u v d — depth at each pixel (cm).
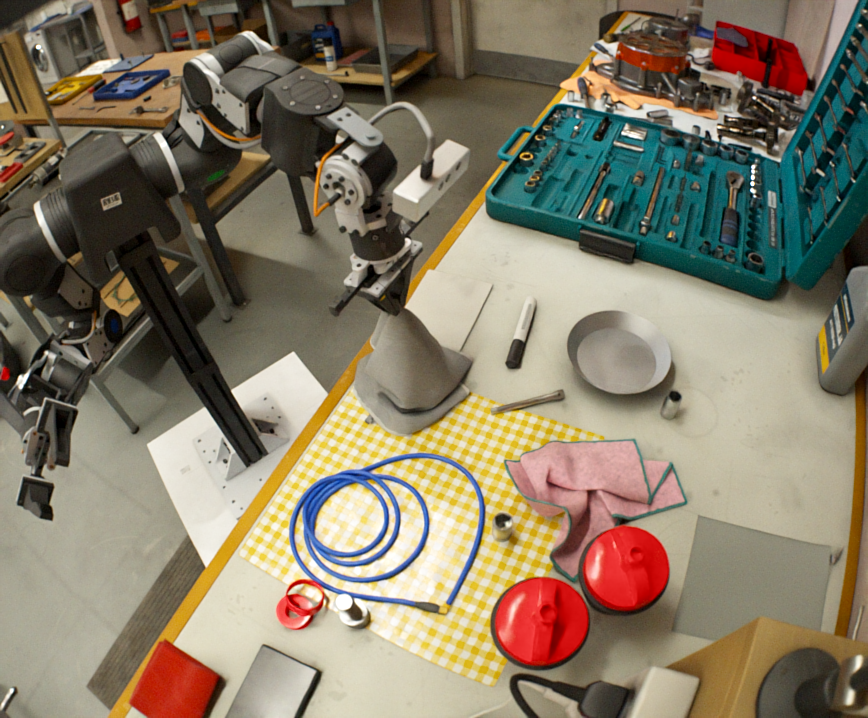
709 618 51.2
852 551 52.2
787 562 53.5
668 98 129.3
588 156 106.6
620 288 85.0
